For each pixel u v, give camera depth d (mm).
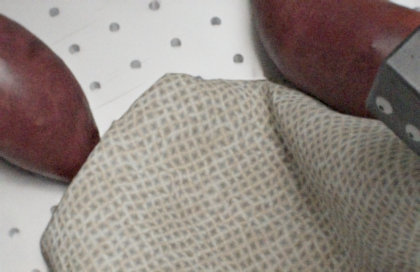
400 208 516
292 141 604
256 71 672
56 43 680
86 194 612
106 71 674
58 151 617
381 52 586
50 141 612
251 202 629
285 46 616
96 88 683
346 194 551
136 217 610
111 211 608
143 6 685
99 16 684
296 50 611
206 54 675
